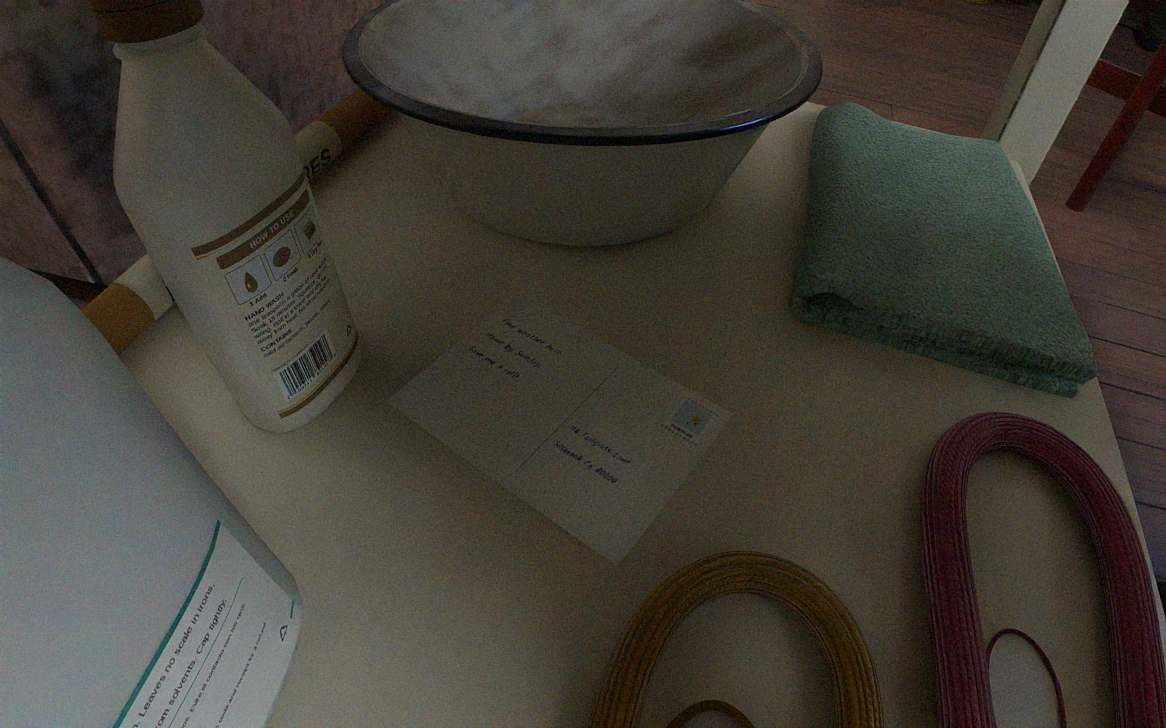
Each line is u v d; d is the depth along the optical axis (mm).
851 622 234
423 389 323
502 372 334
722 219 444
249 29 638
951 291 369
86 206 544
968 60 1362
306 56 742
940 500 271
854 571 266
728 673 235
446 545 265
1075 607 256
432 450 298
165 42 178
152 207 196
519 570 260
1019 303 366
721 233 432
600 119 532
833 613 235
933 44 1417
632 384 333
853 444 314
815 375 346
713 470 300
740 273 403
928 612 247
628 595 255
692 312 375
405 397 319
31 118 471
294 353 272
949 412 332
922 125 1080
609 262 403
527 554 265
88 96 495
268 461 287
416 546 264
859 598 258
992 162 491
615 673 218
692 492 291
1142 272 817
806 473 301
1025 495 297
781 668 237
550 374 335
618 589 257
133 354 327
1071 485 289
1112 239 870
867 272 369
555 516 278
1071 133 1131
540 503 282
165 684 149
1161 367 681
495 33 498
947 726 209
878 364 354
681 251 415
